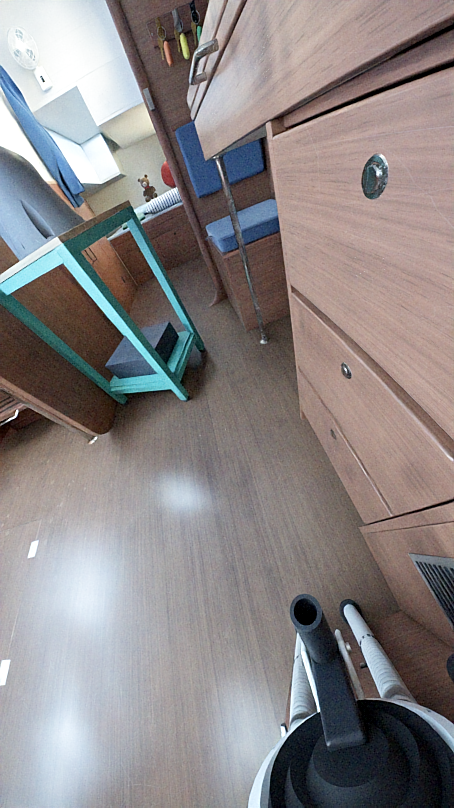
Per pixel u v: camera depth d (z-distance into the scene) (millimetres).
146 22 566
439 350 132
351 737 104
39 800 336
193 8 548
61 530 763
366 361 234
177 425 909
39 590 641
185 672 431
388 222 129
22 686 481
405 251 127
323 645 151
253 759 322
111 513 748
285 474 655
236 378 968
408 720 113
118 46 1113
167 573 577
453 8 58
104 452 946
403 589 345
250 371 967
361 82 114
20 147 1092
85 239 492
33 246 512
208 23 206
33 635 558
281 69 149
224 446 780
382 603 411
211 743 349
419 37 73
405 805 70
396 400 199
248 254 856
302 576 487
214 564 560
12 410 1010
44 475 980
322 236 207
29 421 1314
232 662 423
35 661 513
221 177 550
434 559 218
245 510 626
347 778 87
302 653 170
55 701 446
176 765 338
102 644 505
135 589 572
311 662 164
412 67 88
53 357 804
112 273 1820
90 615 557
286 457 686
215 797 301
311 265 256
